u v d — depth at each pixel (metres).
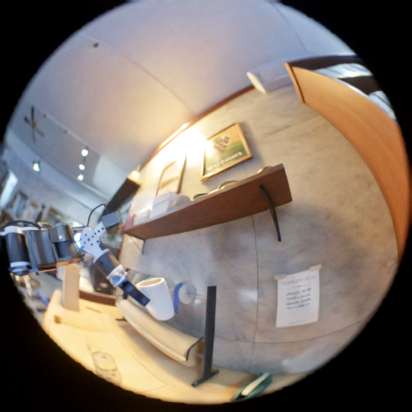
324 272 0.221
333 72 0.158
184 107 1.525
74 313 0.239
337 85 0.147
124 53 0.707
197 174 0.890
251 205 0.433
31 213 1.384
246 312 0.311
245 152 0.670
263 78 0.735
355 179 0.235
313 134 0.427
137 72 1.029
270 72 0.670
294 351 0.103
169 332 0.290
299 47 0.460
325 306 0.153
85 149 1.947
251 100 0.929
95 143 1.955
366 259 0.118
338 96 0.184
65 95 0.830
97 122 1.573
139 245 0.993
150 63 0.952
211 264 0.508
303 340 0.118
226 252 0.494
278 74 0.654
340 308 0.107
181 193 0.910
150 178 1.557
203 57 0.939
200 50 0.853
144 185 1.602
